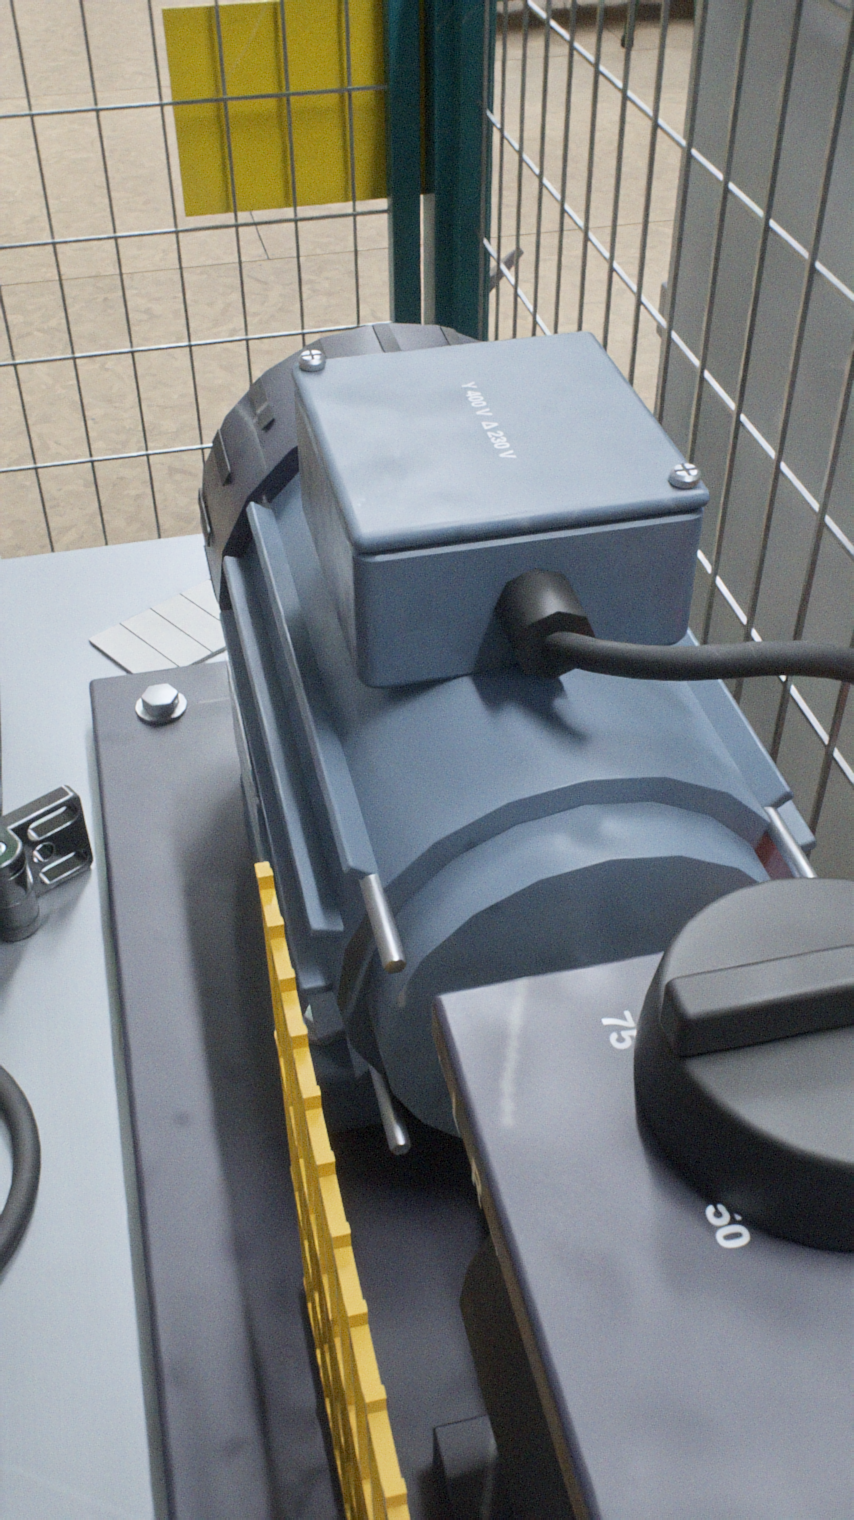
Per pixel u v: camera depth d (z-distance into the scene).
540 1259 0.221
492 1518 0.357
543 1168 0.233
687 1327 0.213
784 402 0.685
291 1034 0.269
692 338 1.147
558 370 0.424
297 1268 0.429
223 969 0.516
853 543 0.940
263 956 0.521
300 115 1.181
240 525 0.509
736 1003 0.220
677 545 0.381
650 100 3.773
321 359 0.424
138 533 2.218
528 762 0.365
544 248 3.041
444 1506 0.374
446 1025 0.256
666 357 0.825
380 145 1.211
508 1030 0.254
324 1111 0.454
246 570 0.506
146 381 2.598
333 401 0.411
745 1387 0.206
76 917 0.563
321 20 1.139
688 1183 0.231
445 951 0.356
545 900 0.352
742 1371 0.208
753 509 1.084
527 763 0.365
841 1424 0.202
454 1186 0.450
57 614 0.715
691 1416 0.203
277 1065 0.485
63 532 2.222
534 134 3.580
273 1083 0.479
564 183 0.954
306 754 0.427
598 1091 0.245
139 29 4.307
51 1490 0.401
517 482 0.376
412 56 1.148
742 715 0.409
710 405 1.132
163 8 1.109
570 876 0.349
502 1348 0.298
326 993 0.417
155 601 0.723
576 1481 0.198
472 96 1.133
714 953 0.241
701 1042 0.222
